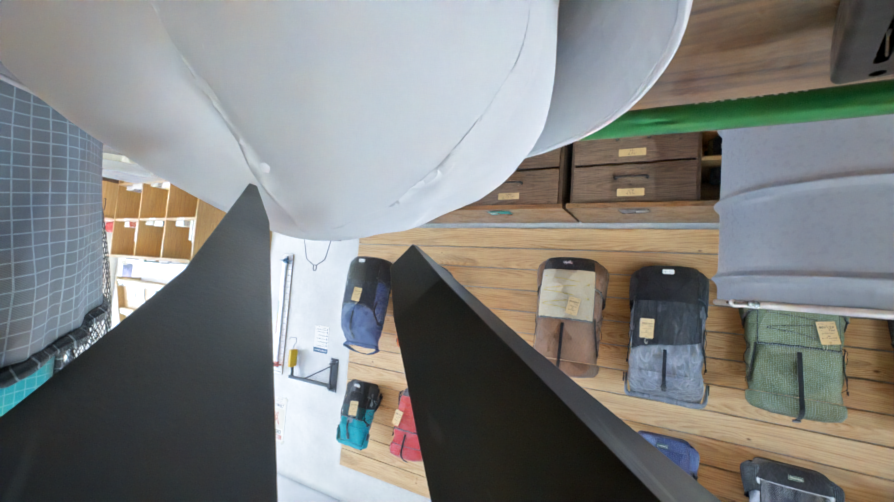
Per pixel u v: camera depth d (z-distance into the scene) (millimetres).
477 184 138
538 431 73
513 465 75
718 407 1955
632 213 1918
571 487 67
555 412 71
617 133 252
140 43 88
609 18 137
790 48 206
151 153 116
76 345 229
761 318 1718
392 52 83
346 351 3118
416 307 98
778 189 1071
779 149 1088
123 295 4512
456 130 105
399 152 105
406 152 106
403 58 84
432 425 89
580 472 67
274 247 3622
